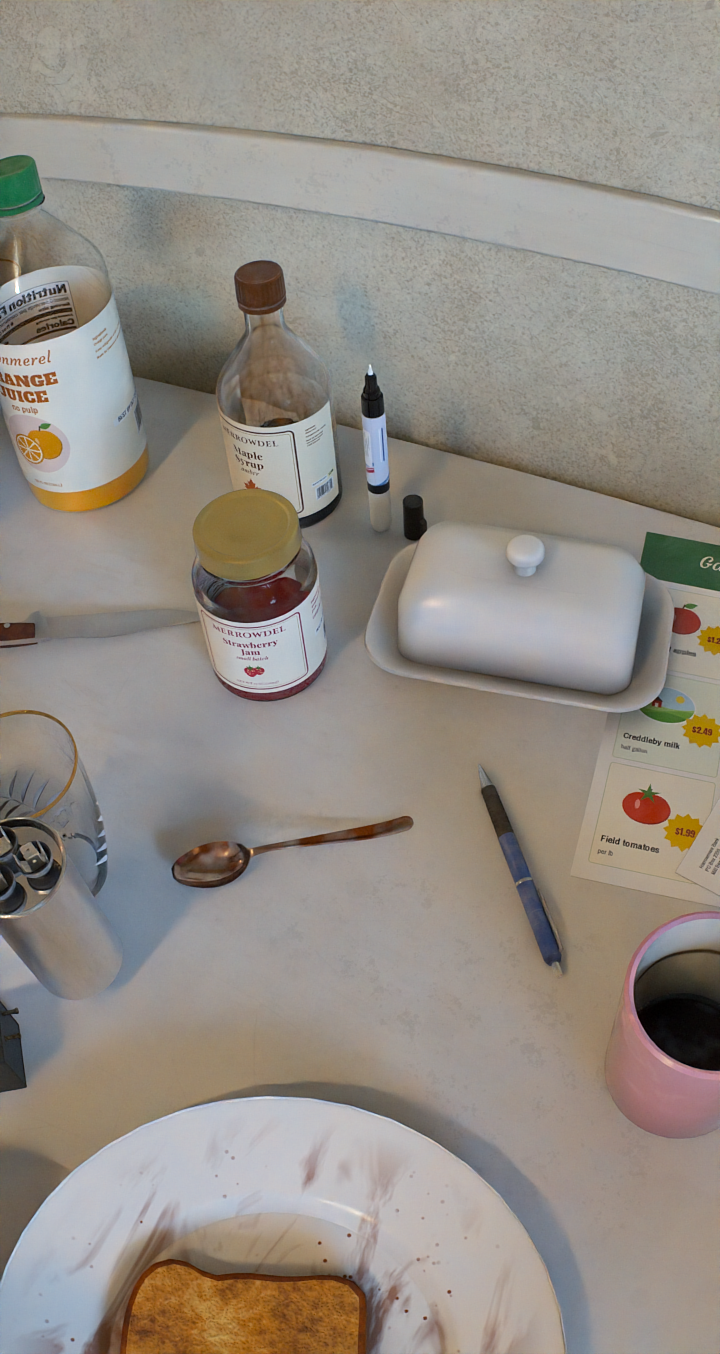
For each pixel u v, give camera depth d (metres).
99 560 0.823
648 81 0.608
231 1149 0.537
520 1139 0.548
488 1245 0.498
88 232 0.890
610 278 0.723
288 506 0.669
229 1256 0.512
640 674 0.718
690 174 0.642
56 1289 0.492
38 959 0.550
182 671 0.753
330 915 0.636
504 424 0.857
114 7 0.714
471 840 0.660
